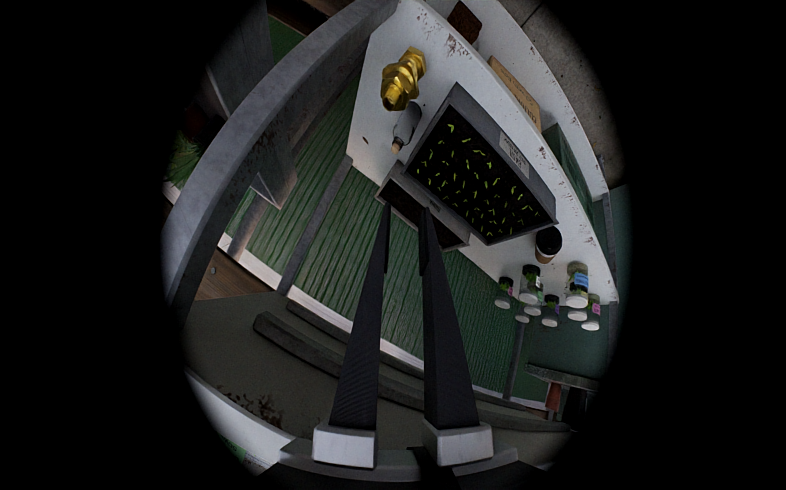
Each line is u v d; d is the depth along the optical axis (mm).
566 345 663
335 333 373
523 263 576
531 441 247
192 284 90
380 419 163
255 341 156
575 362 594
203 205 87
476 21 428
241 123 103
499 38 455
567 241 399
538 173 318
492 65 480
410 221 621
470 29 418
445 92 295
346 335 382
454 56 243
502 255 603
